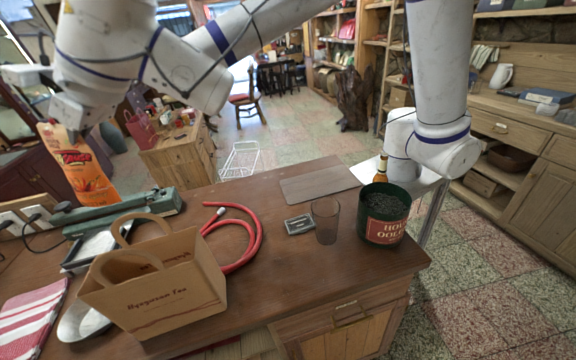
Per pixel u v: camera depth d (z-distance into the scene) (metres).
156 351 0.516
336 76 3.230
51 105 0.363
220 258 0.705
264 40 0.518
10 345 0.555
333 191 0.896
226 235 0.780
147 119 1.978
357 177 1.040
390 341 0.974
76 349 0.540
